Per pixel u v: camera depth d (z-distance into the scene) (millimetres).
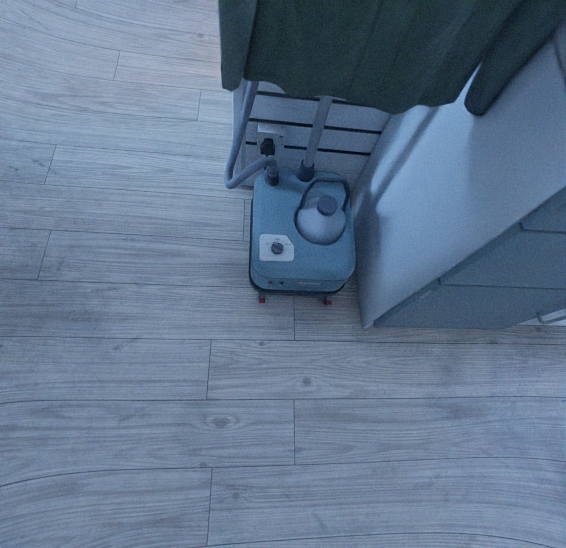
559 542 1068
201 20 1715
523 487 1101
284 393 1105
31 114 1367
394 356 1202
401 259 943
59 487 937
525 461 1131
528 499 1092
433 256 787
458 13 466
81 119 1392
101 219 1242
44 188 1256
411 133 919
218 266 1237
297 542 960
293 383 1120
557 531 1077
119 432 1000
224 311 1178
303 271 995
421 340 1239
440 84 587
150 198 1301
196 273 1215
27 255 1156
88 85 1462
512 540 1046
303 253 1002
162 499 954
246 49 505
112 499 940
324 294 1150
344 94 597
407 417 1130
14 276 1125
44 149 1317
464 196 685
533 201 518
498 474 1103
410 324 1097
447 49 524
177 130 1438
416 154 887
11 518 913
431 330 1259
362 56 533
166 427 1023
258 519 967
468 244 667
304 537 967
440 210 768
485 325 1124
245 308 1192
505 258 639
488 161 619
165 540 923
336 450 1063
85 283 1148
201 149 1419
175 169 1365
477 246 641
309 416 1090
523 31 500
